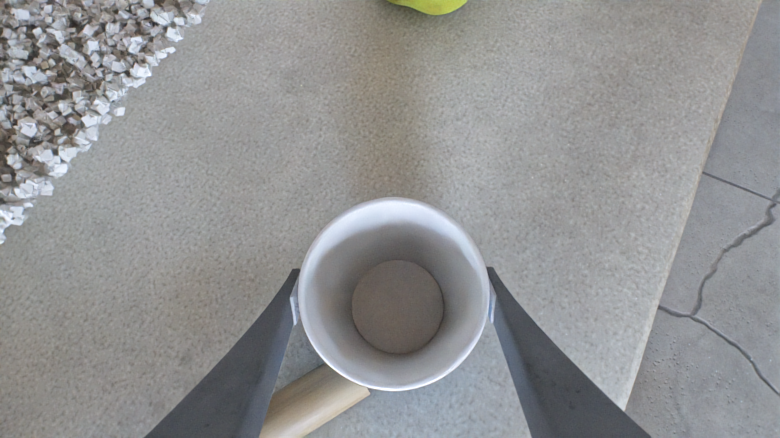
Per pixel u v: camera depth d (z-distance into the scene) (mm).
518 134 280
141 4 181
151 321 256
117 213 279
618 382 231
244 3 327
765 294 996
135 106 304
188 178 284
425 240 208
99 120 161
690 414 929
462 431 228
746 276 1010
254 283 259
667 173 266
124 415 240
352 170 279
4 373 251
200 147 290
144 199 281
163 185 283
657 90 284
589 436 102
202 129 295
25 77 170
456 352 161
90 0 183
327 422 233
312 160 283
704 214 1061
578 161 272
